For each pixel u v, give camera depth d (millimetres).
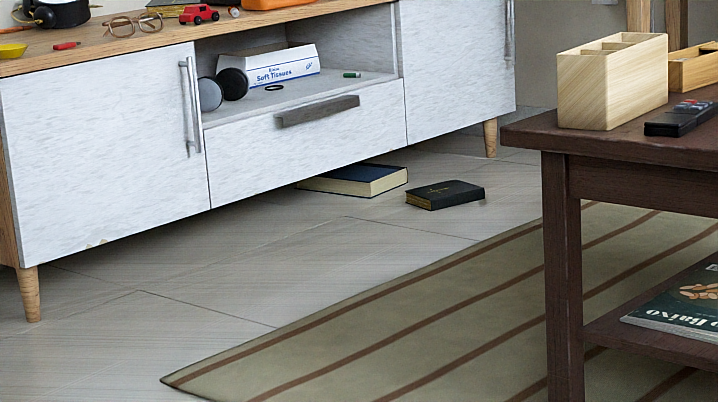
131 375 2128
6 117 2254
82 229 2406
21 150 2285
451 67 3173
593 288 2375
